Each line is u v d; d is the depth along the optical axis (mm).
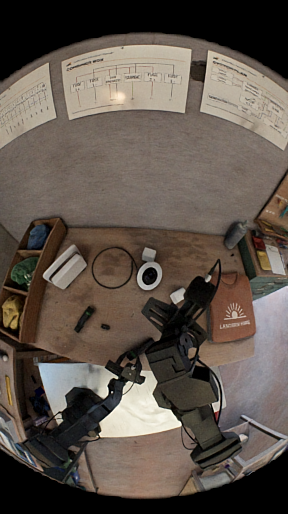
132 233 788
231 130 265
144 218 741
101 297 615
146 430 333
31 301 498
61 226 731
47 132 273
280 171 323
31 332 467
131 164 459
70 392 407
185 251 740
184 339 179
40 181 481
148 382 470
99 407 234
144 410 397
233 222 688
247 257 684
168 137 347
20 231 822
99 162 445
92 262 697
